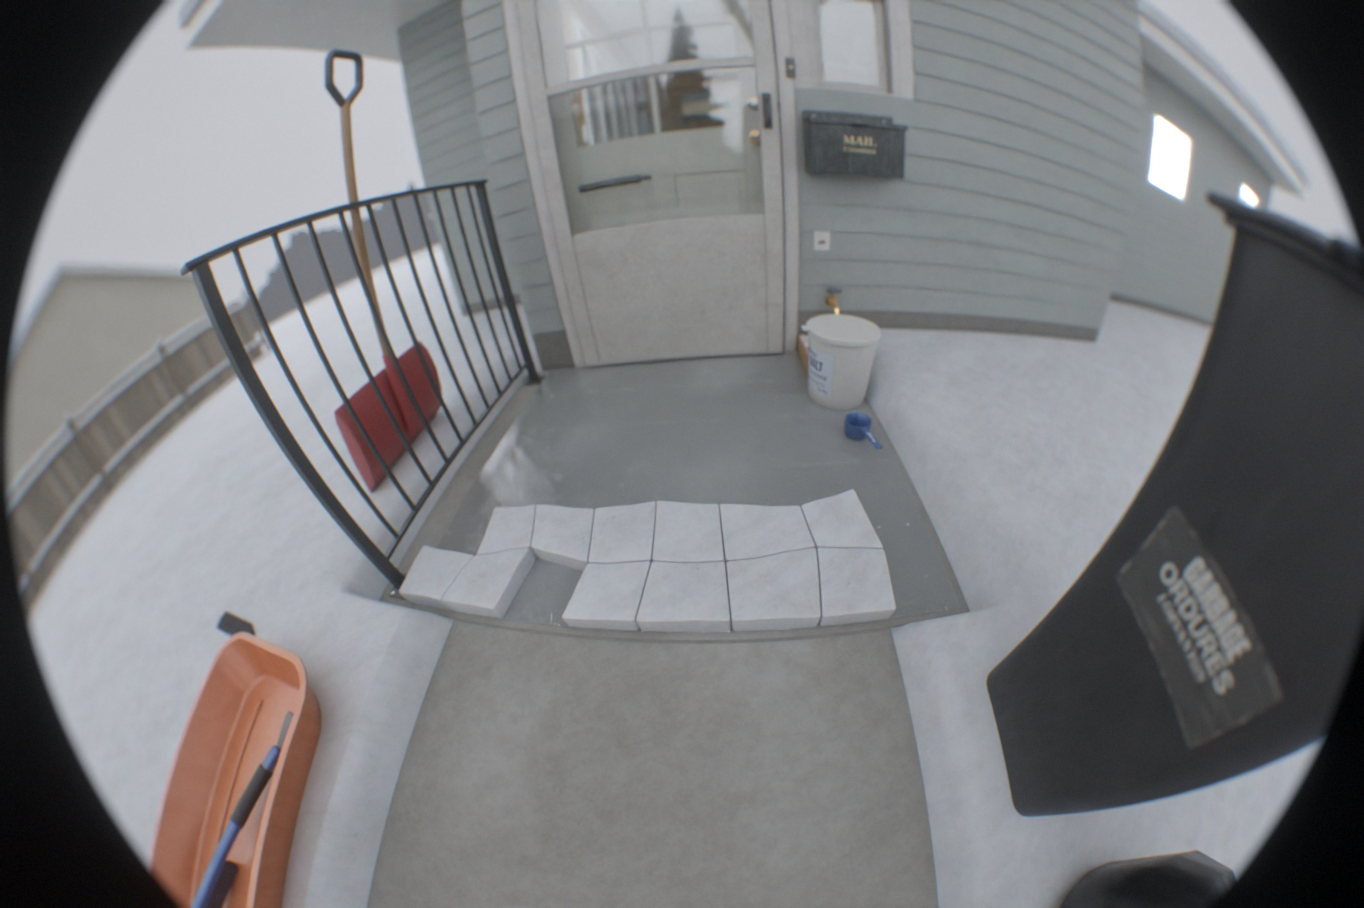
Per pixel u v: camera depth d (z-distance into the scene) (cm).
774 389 145.0
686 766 52.5
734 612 70.9
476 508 107.8
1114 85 60.6
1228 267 9.3
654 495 106.5
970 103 91.5
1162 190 139.6
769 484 105.6
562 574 87.5
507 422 145.8
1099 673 23.2
